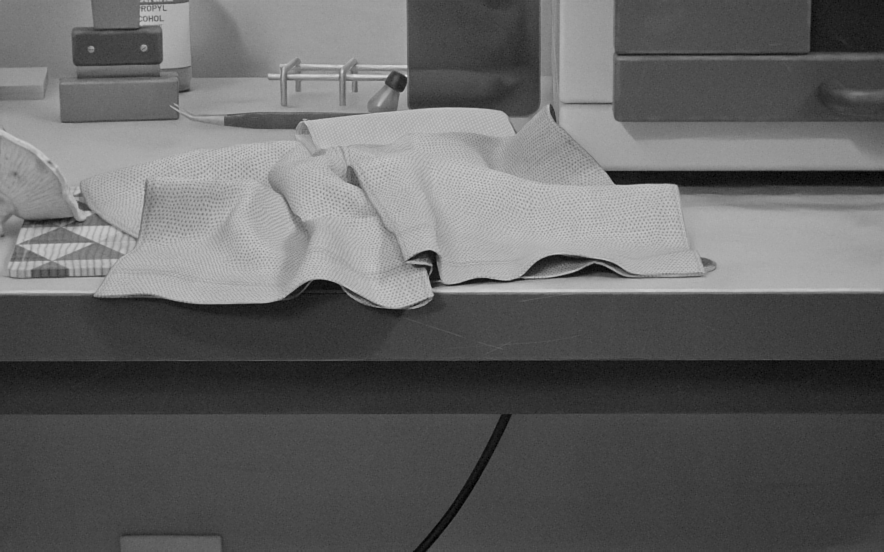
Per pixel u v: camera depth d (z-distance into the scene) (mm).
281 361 996
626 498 1605
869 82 1084
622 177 1142
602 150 1121
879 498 1600
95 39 1341
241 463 1606
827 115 1089
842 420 1588
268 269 964
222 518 1615
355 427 1598
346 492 1609
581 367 993
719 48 1084
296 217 1019
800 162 1119
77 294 949
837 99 1053
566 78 1114
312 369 996
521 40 1340
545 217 1026
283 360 955
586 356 949
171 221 999
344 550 1619
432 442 1599
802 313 943
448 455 1601
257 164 1096
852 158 1117
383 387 997
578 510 1608
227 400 1001
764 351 947
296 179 1024
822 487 1599
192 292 941
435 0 1335
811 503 1602
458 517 1611
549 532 1612
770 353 947
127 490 1612
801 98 1087
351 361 995
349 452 1602
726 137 1117
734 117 1091
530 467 1601
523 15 1336
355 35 1535
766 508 1604
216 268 968
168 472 1609
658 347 947
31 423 1603
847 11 1320
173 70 1444
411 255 938
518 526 1611
